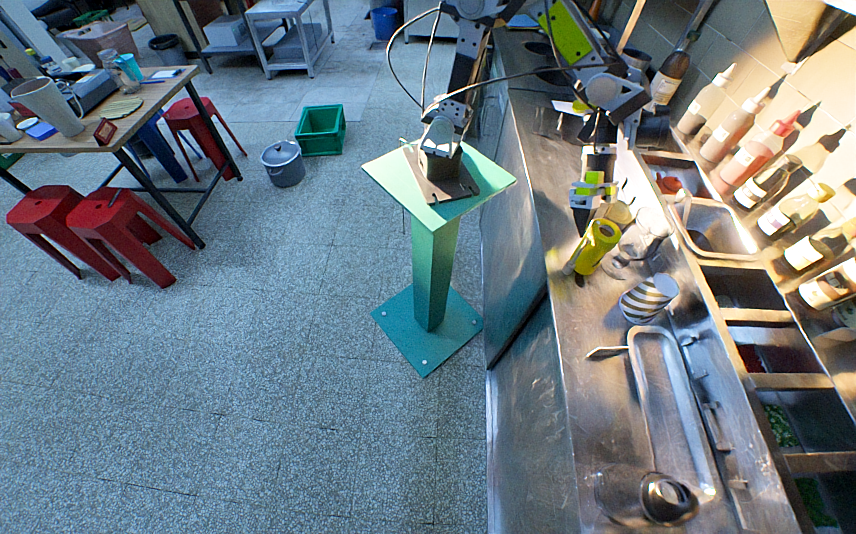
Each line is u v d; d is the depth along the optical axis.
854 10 0.329
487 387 1.206
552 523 0.536
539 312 0.736
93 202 1.243
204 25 2.904
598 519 0.397
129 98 1.211
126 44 2.986
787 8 0.513
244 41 2.827
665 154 0.726
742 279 0.582
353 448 1.164
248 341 1.387
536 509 0.620
